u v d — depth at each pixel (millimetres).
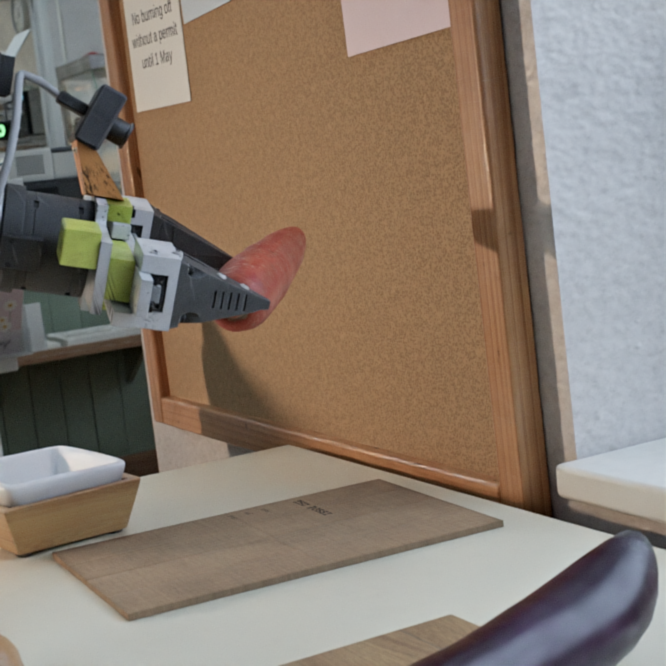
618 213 913
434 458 1041
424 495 946
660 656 622
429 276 1008
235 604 768
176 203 1416
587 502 868
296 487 1032
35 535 917
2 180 759
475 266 954
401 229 1033
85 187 808
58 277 795
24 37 2926
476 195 918
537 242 906
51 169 4530
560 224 891
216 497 1030
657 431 935
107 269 756
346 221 1106
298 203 1175
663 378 936
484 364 962
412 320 1039
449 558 808
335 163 1107
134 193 1488
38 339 2938
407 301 1041
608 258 910
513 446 924
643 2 917
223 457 1438
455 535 846
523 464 921
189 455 1524
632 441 925
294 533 887
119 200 820
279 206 1208
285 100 1167
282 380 1256
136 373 4442
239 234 1291
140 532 935
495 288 915
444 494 960
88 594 820
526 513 886
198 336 1418
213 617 750
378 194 1055
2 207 783
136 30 1437
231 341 1345
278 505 966
